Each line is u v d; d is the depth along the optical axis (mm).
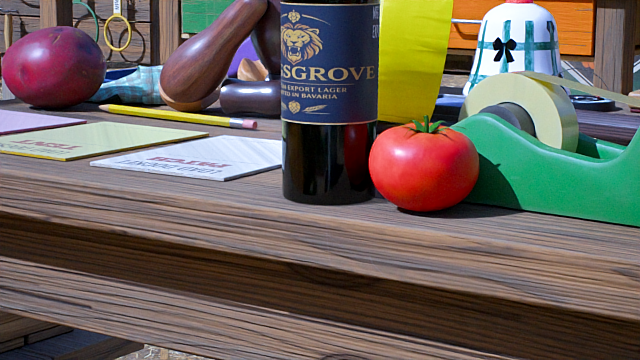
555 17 3102
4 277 921
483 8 3203
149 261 843
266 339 798
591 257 632
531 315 697
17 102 1204
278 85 1087
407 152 699
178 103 1116
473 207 740
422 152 697
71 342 1580
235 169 841
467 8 3227
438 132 721
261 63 1122
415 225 692
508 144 726
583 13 3062
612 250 639
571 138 737
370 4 730
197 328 828
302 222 724
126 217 796
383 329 750
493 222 700
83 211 816
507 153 728
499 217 713
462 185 706
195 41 1095
